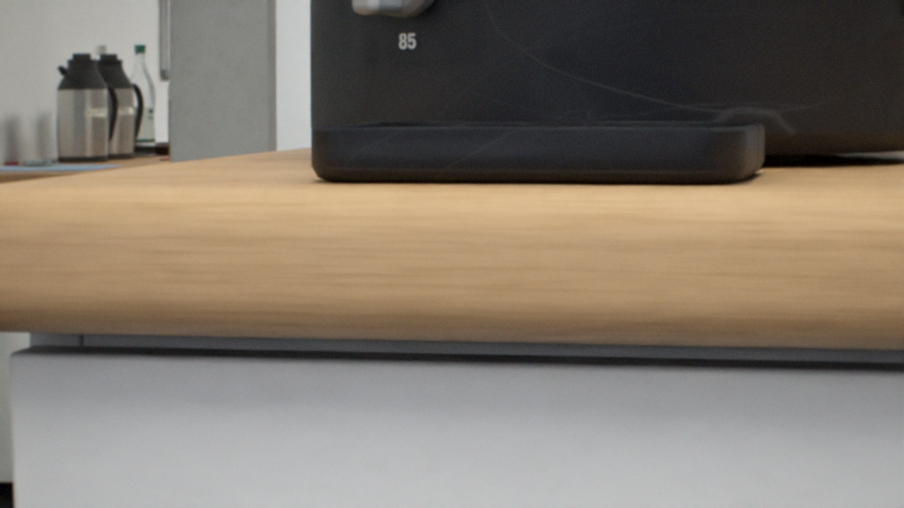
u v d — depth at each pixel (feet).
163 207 1.764
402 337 1.754
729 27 2.027
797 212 1.667
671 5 2.017
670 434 1.762
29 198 1.793
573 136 1.731
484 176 1.751
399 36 2.110
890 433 1.728
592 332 1.713
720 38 2.027
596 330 1.710
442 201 1.724
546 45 2.033
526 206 1.708
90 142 16.873
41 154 17.874
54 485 1.870
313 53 2.279
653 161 1.721
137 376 1.843
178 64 3.406
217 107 3.402
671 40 2.021
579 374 1.770
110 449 1.856
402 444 1.805
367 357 1.820
